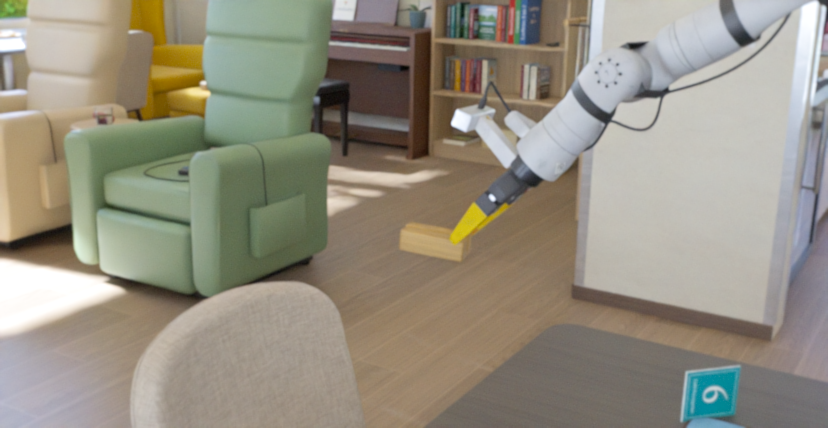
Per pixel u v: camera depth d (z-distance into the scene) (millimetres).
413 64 6136
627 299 3735
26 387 3003
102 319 3553
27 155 4176
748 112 3350
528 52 6197
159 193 3661
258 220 3611
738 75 3341
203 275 3579
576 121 1265
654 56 1253
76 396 2951
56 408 2873
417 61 6166
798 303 3862
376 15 6632
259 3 4067
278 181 3746
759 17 1125
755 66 3304
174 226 3620
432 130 6382
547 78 6085
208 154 3450
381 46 6313
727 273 3516
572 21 3770
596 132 1278
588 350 1532
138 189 3719
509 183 1314
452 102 6561
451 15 6219
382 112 6814
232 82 4141
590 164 3704
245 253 3651
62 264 4144
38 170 4241
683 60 1188
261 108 4067
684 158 3506
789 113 3278
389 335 3461
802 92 3241
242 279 3664
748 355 3353
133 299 3757
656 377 1440
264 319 1473
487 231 4754
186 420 1299
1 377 3068
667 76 1241
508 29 5946
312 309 1548
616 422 1300
